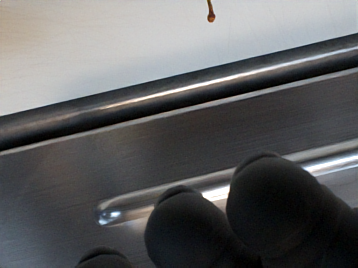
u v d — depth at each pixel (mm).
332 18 238
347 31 248
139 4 205
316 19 236
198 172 246
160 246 70
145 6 207
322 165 200
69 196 245
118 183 245
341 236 60
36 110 254
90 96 255
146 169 246
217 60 245
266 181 60
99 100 253
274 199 59
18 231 242
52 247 241
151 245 72
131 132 249
